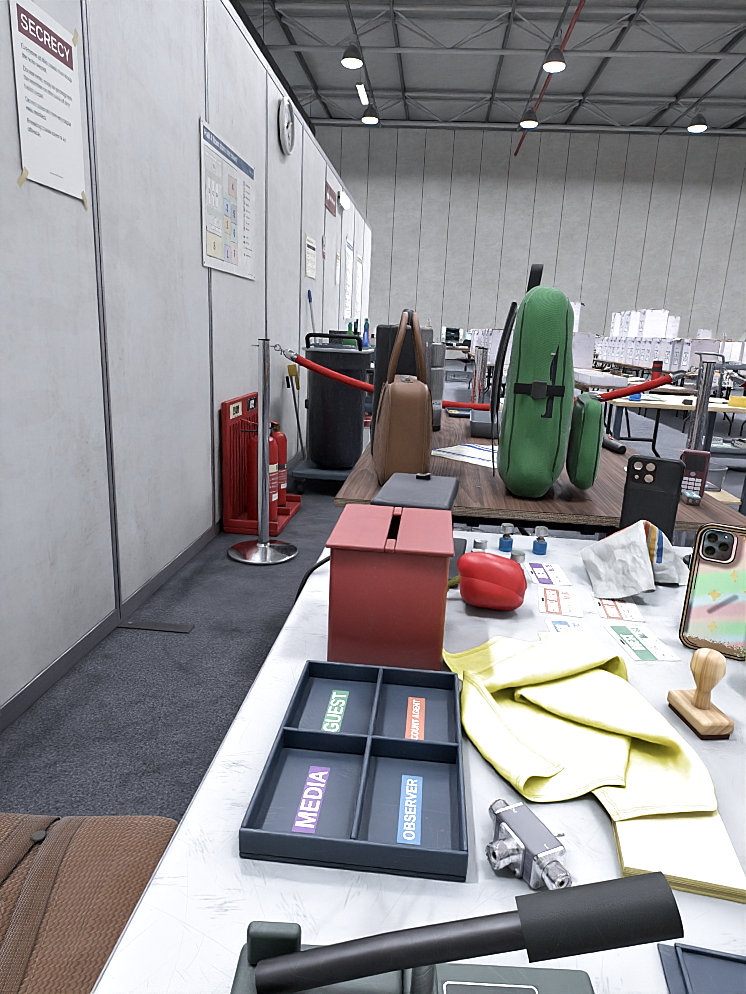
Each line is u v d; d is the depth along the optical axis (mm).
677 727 598
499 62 19044
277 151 4017
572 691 619
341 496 1201
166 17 2366
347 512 753
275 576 2828
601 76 20105
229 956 361
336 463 4149
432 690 632
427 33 16431
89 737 1687
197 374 2917
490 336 8376
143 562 2484
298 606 817
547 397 1176
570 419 1224
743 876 419
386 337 1509
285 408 4712
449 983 334
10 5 1533
